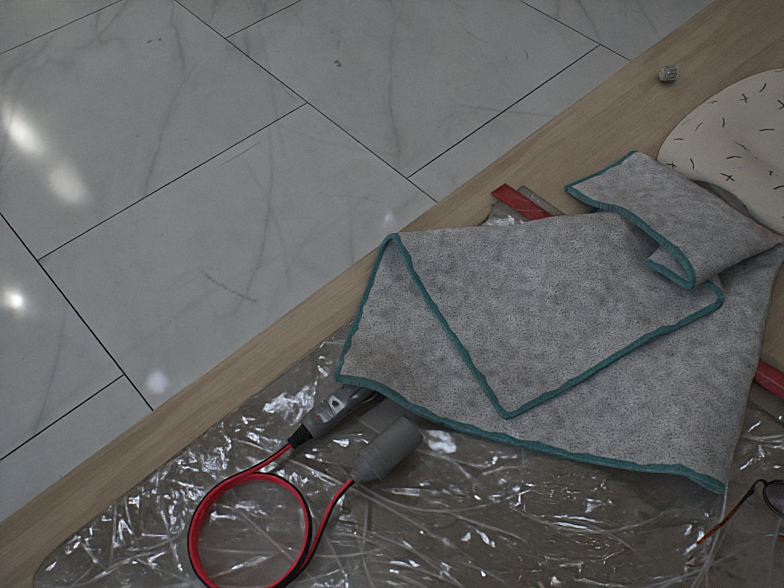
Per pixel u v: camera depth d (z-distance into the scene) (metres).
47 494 0.441
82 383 1.316
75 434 1.255
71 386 1.312
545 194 0.591
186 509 0.433
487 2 2.055
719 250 0.498
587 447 0.450
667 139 0.624
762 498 0.436
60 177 1.639
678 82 0.677
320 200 1.590
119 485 0.444
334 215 1.562
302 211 1.570
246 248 1.507
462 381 0.480
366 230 1.535
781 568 0.411
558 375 0.477
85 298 1.432
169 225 1.548
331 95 1.809
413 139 1.708
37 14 2.036
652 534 0.423
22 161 1.672
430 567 0.413
